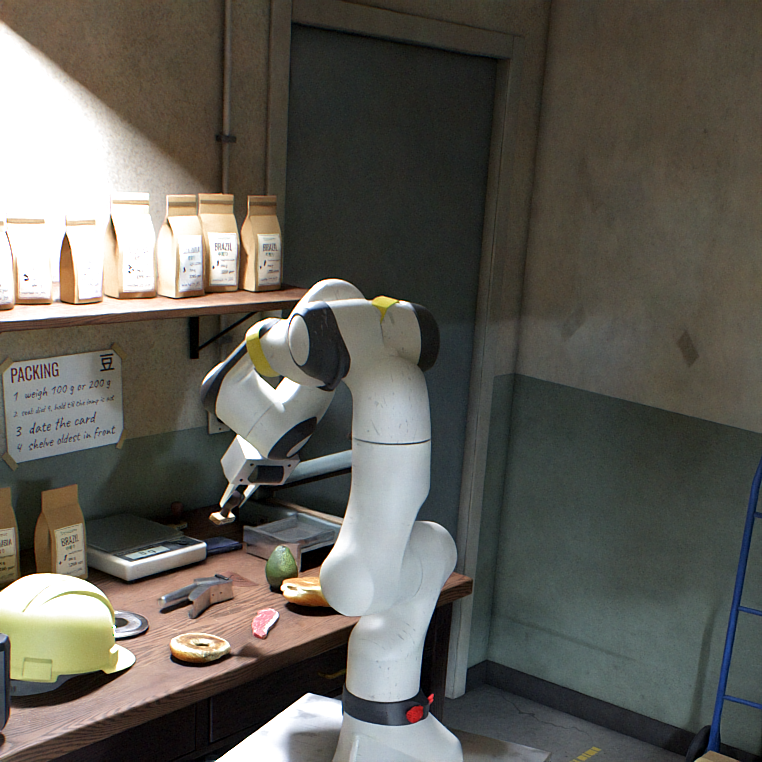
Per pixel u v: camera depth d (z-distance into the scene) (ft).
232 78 9.943
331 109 11.043
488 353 13.772
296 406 7.324
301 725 7.256
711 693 14.247
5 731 7.067
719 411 13.323
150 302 8.844
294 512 10.450
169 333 10.133
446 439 13.814
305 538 9.883
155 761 7.943
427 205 12.460
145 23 9.162
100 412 9.774
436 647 10.216
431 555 6.501
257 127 10.288
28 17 8.417
